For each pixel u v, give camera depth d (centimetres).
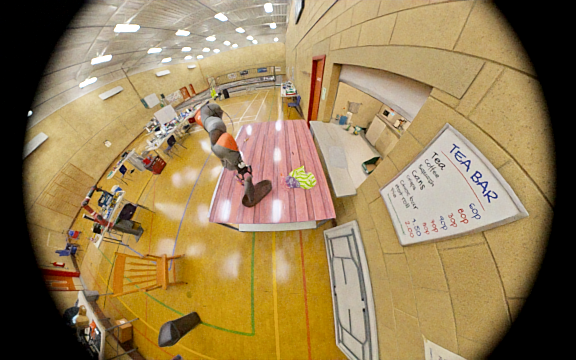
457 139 17.6
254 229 146.4
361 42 51.8
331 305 95.7
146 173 252.3
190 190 210.5
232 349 51.5
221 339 58.6
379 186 72.4
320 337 67.8
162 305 65.5
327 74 132.9
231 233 161.1
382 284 51.9
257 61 1392.1
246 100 592.8
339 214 146.5
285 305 99.5
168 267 109.1
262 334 71.8
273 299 104.6
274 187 112.0
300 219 92.2
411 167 43.0
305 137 163.3
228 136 56.7
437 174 28.2
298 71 377.3
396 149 53.5
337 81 129.6
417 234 36.2
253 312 91.3
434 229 27.3
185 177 234.5
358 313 58.9
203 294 96.8
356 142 156.0
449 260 16.7
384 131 235.2
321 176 119.0
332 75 122.8
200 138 347.7
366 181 88.3
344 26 59.3
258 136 168.4
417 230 36.7
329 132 170.9
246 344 59.7
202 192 207.8
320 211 95.8
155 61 497.1
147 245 121.6
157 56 475.3
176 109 871.3
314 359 46.7
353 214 110.1
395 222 53.3
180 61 827.0
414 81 35.8
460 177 17.8
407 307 25.9
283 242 155.0
